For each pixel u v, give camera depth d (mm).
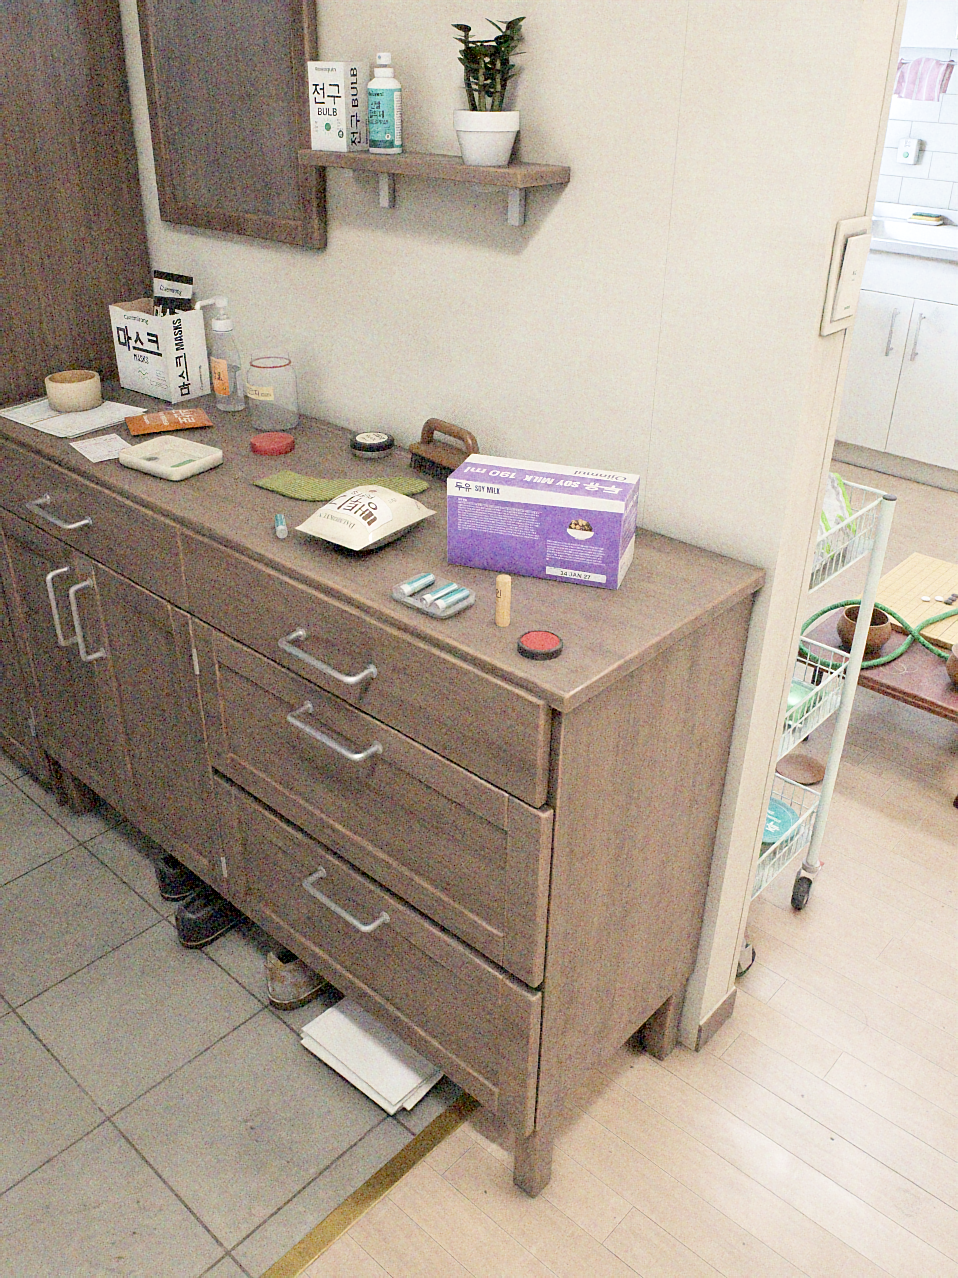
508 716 1089
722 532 1315
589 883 1240
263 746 1484
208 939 1882
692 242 1202
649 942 1446
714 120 1132
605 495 1191
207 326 1909
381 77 1355
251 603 1357
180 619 1506
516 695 1069
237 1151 1536
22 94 1688
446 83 1356
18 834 2149
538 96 1270
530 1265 1393
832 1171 1514
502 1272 1385
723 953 1639
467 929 1284
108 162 1834
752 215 1142
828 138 1057
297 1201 1469
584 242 1301
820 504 1313
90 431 1706
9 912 1955
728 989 1718
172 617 1521
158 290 1875
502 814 1155
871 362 3843
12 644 2020
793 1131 1572
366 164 1369
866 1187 1491
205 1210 1455
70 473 1589
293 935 1623
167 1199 1468
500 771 1131
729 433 1259
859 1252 1407
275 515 1382
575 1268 1390
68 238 1828
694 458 1305
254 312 1801
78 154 1790
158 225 1903
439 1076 1626
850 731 2503
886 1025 1746
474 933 1277
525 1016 1266
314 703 1339
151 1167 1511
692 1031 1688
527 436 1479
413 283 1523
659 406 1313
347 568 1274
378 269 1561
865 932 1932
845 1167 1519
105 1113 1587
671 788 1322
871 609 1697
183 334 1818
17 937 1900
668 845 1378
